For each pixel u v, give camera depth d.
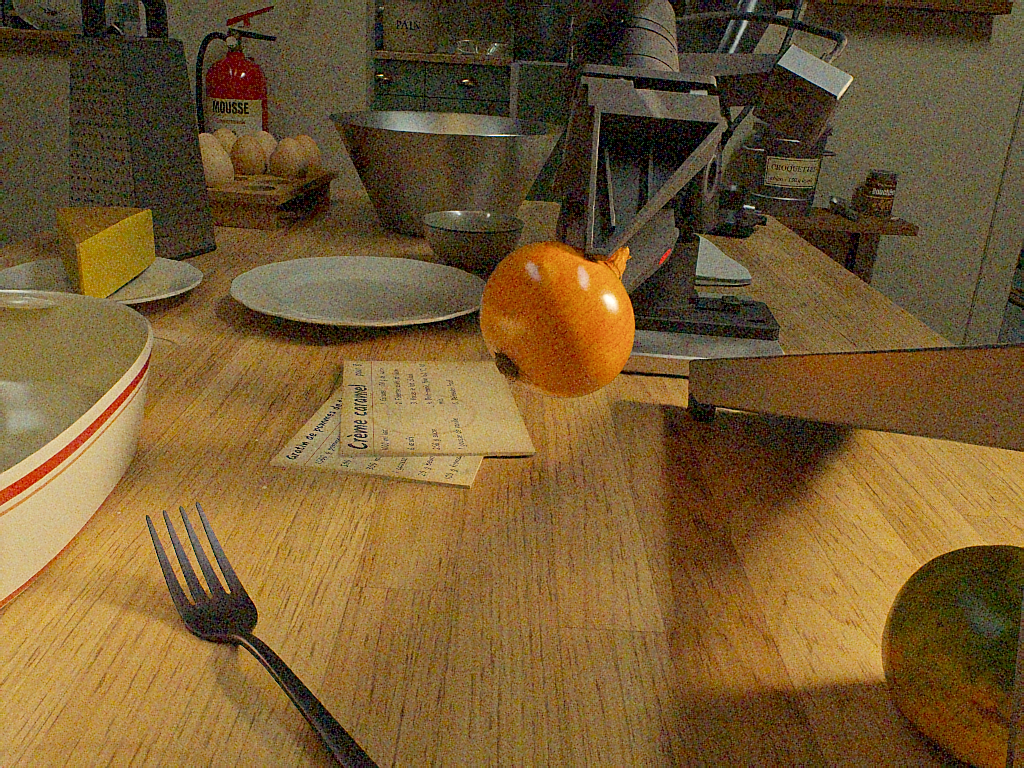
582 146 0.500
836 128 2.387
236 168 1.119
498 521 0.437
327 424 0.527
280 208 1.146
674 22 0.547
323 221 1.085
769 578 0.404
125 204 0.813
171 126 0.841
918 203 2.452
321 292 0.764
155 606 0.359
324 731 0.289
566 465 0.499
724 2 0.730
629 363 0.640
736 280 0.899
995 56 2.324
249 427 0.522
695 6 0.740
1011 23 2.297
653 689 0.330
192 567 0.386
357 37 2.319
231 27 2.313
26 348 0.541
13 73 2.354
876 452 0.540
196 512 0.429
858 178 2.430
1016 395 0.236
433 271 0.818
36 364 0.542
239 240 0.966
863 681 0.341
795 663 0.348
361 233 1.034
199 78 2.250
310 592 0.374
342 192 1.283
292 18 2.304
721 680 0.336
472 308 0.703
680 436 0.545
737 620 0.372
